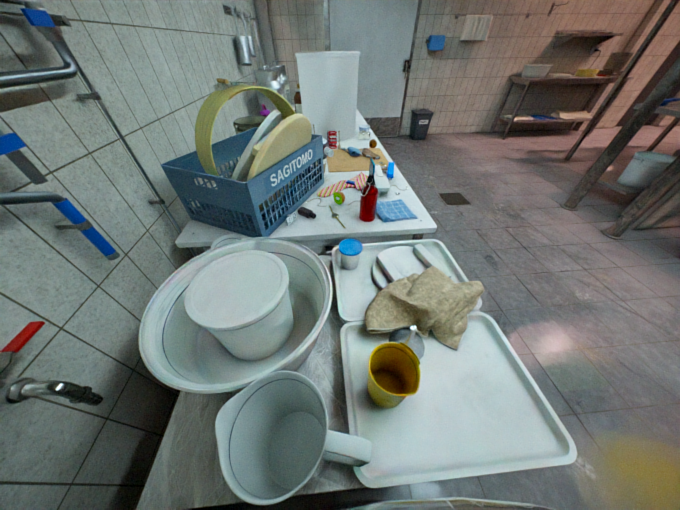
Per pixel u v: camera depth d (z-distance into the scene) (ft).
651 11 11.382
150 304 1.591
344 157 4.502
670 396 3.810
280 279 1.595
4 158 1.389
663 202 6.477
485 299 5.273
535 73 11.832
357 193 3.449
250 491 0.897
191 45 3.624
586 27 11.715
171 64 3.082
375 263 2.396
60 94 1.717
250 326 1.401
